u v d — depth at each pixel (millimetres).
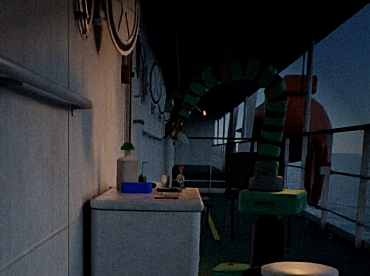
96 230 2808
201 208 2744
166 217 2772
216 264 4738
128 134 4708
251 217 8093
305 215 8136
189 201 2763
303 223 7529
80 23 2549
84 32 2634
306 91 7968
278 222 3098
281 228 3099
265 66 2935
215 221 7568
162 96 8905
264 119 3036
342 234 6251
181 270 2811
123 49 3146
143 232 2792
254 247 3157
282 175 5153
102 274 2842
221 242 5480
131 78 4627
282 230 3109
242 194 3004
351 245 5827
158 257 2808
